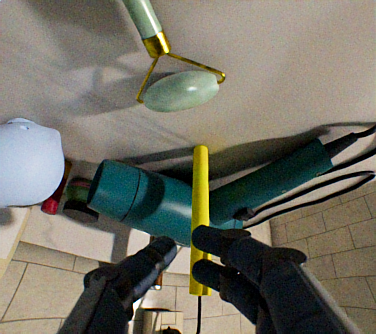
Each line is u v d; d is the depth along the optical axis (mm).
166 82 132
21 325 233
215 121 185
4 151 112
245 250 86
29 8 100
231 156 228
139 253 100
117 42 122
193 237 115
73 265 310
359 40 109
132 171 206
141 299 359
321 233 604
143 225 207
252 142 207
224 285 99
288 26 108
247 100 163
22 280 251
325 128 182
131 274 82
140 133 201
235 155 226
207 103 168
